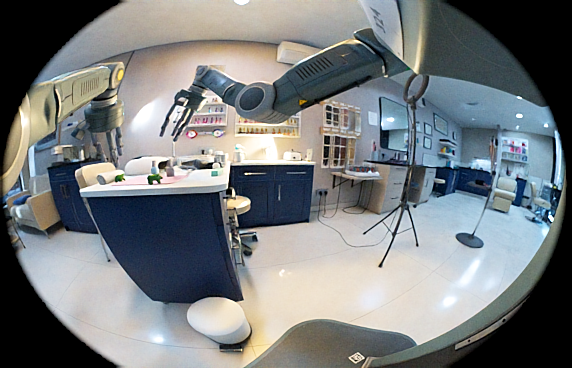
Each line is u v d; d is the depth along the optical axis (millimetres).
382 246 1127
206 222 422
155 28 497
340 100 1702
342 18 647
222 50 1126
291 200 1516
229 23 754
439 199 2436
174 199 378
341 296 647
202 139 1413
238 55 1204
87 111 140
